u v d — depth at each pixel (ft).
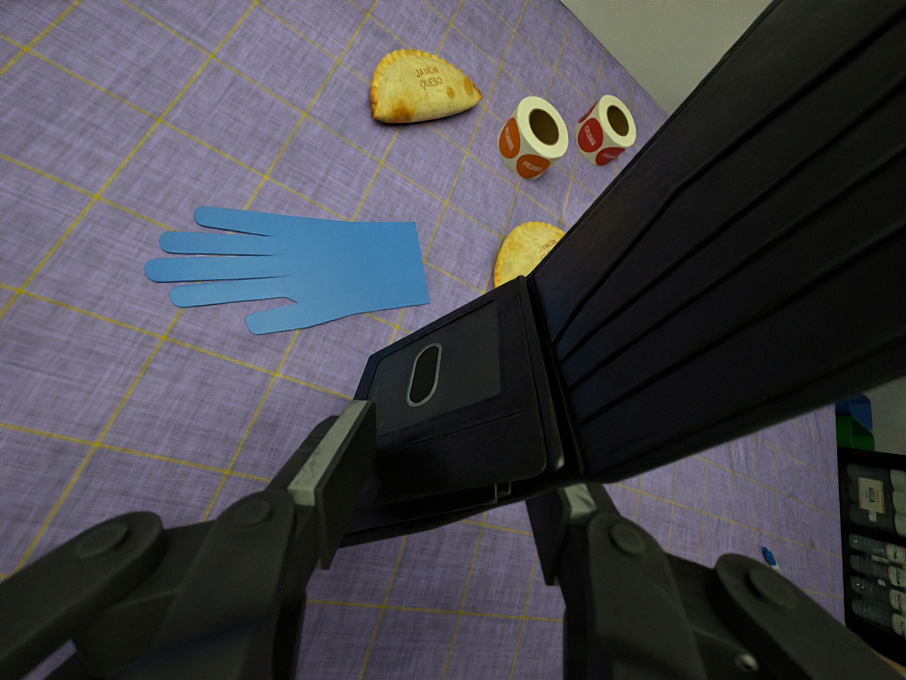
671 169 0.220
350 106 0.902
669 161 0.227
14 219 0.579
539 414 0.225
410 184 0.954
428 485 0.246
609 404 0.191
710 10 1.303
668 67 1.520
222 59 0.771
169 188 0.689
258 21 0.821
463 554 0.869
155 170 0.682
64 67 0.639
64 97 0.633
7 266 0.567
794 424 1.878
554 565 0.202
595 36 1.497
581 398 0.214
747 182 0.165
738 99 0.193
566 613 0.185
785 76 0.169
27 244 0.582
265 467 0.697
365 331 0.834
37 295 0.579
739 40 0.225
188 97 0.728
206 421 0.662
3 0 0.613
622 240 0.233
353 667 0.718
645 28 1.416
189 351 0.666
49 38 0.635
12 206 0.580
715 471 1.452
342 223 0.838
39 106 0.615
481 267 1.028
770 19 0.202
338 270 0.817
